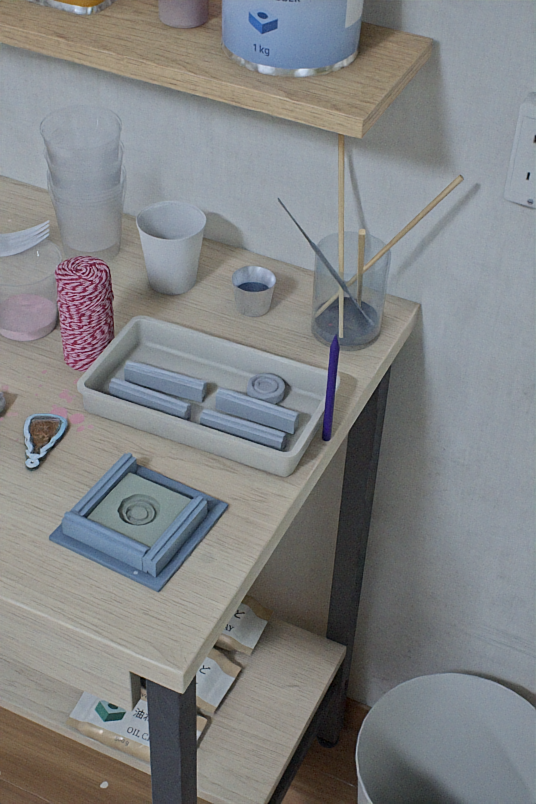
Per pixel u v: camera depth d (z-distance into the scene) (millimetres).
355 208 1186
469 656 1521
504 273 1157
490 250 1148
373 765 1487
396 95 982
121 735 1394
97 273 1067
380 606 1538
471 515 1371
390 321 1194
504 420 1266
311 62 962
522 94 1040
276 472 1026
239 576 948
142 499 989
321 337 1162
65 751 1673
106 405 1061
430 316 1226
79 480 1018
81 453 1042
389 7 1044
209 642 914
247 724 1439
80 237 1220
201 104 1191
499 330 1199
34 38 1012
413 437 1337
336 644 1530
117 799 1623
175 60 981
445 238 1162
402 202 1158
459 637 1508
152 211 1203
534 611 1421
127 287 1218
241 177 1224
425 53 1022
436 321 1227
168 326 1127
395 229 1181
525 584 1400
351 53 984
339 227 1141
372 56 1000
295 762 1500
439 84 1068
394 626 1550
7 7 1042
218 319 1186
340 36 960
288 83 960
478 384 1252
